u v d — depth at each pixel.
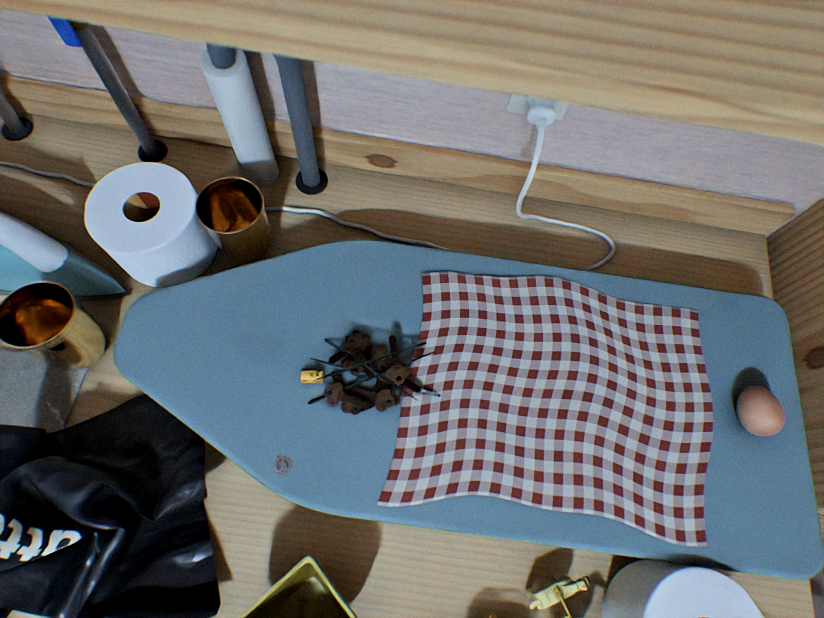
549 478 0.539
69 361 0.584
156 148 0.744
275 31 0.269
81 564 0.547
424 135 0.705
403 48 0.268
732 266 0.749
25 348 0.531
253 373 0.559
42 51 0.665
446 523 0.517
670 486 0.545
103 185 0.615
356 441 0.540
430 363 0.575
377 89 0.641
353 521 0.589
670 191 0.716
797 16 0.290
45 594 0.508
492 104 0.636
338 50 0.275
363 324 0.588
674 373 0.592
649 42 0.275
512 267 0.628
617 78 0.266
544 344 0.594
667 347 0.603
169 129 0.745
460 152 0.716
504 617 0.565
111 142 0.753
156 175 0.626
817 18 0.291
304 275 0.606
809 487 0.556
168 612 0.508
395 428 0.548
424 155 0.716
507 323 0.600
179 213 0.609
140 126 0.704
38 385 0.617
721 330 0.617
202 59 0.565
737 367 0.601
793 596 0.593
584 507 0.530
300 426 0.542
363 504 0.518
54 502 0.494
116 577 0.527
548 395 0.572
